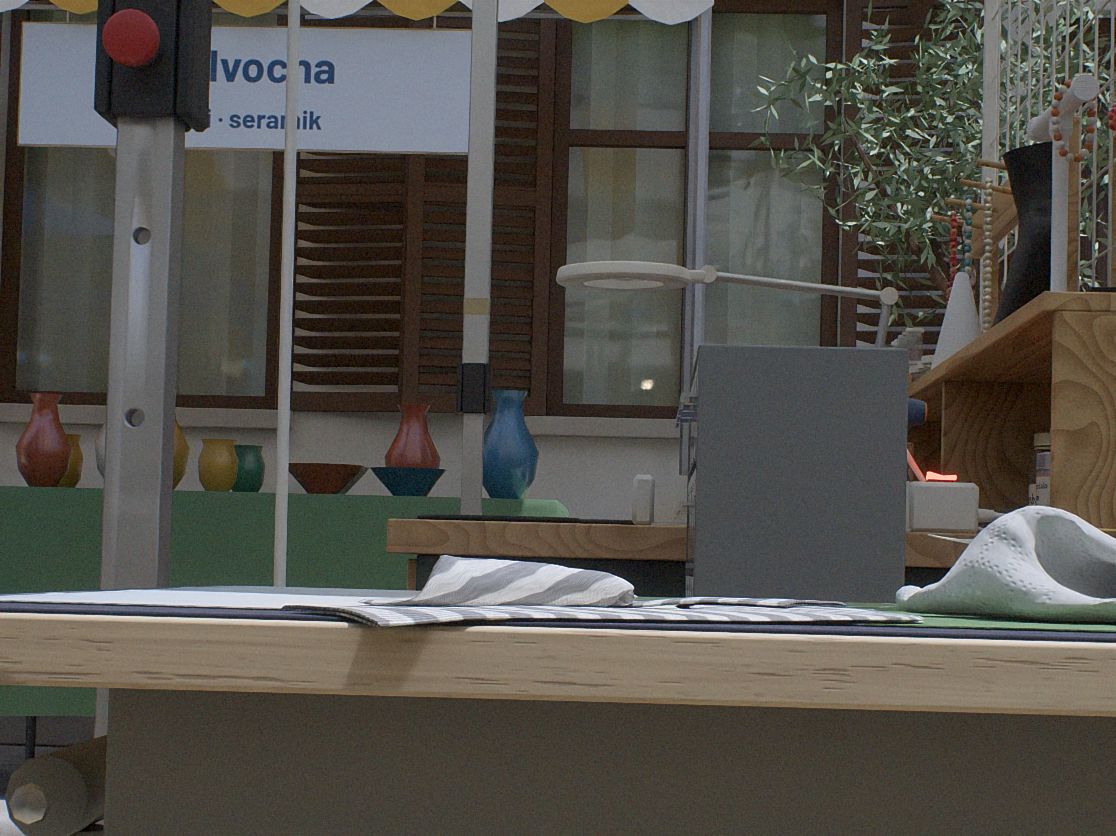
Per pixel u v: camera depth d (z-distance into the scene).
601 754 0.657
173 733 0.661
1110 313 1.924
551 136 7.278
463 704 0.659
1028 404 2.641
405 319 7.170
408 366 7.164
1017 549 0.759
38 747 7.197
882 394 1.548
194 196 7.543
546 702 0.658
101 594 0.772
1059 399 1.922
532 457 5.983
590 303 7.469
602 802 0.656
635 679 0.588
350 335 7.300
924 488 1.928
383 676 0.590
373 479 7.270
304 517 5.705
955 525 1.926
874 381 1.549
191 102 1.288
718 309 7.456
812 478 1.546
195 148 5.608
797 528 1.545
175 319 1.312
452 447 7.267
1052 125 2.333
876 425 1.547
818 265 7.448
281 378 1.298
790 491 1.546
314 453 7.282
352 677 0.591
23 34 5.637
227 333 7.500
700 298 5.518
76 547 5.721
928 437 3.363
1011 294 2.522
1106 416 1.919
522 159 7.312
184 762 0.661
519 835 0.656
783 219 7.466
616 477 7.243
